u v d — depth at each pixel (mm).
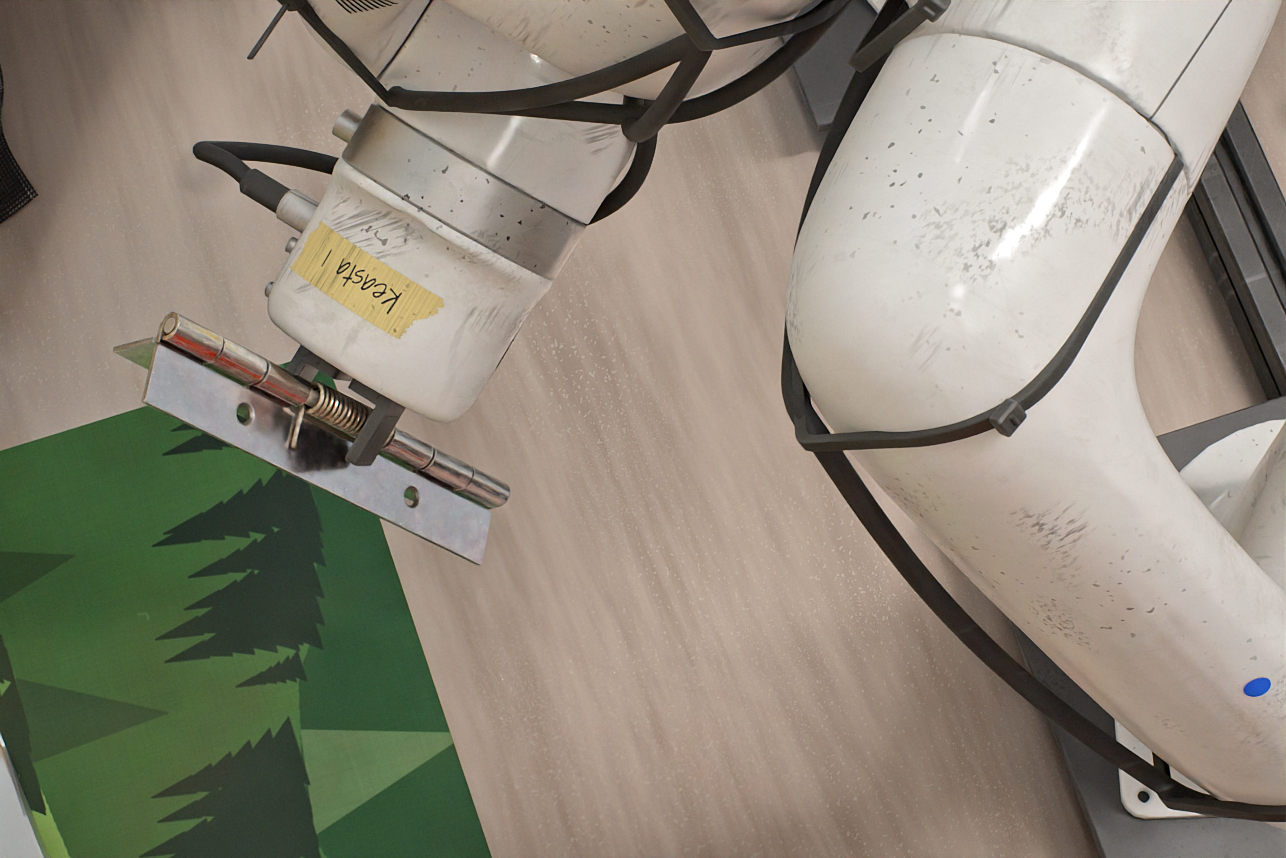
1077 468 681
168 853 1083
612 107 844
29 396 1145
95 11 1202
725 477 1137
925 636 1116
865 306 668
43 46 1196
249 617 1114
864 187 677
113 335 1154
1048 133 671
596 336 1156
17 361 1150
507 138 888
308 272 915
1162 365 1155
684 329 1157
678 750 1100
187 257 1165
